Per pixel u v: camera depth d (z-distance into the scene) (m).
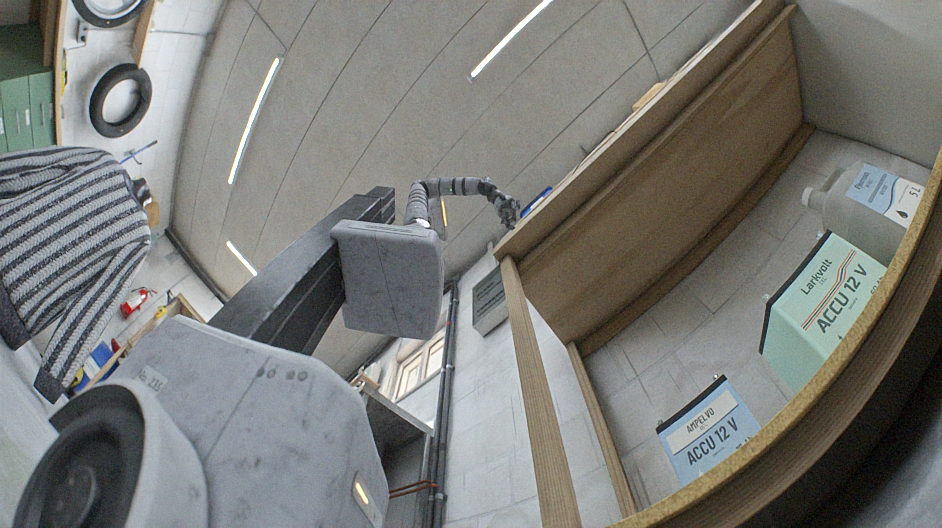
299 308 0.420
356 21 1.626
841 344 0.105
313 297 0.470
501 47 1.739
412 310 0.643
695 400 0.371
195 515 0.066
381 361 2.920
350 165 2.165
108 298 0.355
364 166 2.176
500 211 0.945
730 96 0.579
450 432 1.312
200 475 0.087
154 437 0.061
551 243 0.769
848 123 0.327
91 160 0.290
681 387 0.635
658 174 0.722
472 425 1.232
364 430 0.221
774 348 0.309
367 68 1.807
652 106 0.629
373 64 1.796
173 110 1.469
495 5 1.623
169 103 1.371
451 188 1.064
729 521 0.143
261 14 1.461
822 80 0.374
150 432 0.061
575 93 1.920
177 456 0.072
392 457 1.532
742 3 1.302
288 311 0.386
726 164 0.688
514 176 2.247
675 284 0.837
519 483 0.847
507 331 1.515
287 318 0.381
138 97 0.973
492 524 0.798
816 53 0.347
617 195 0.758
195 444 0.104
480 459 1.054
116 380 0.065
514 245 0.836
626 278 0.902
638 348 0.837
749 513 0.131
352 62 1.774
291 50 1.661
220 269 2.638
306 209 2.335
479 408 1.277
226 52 1.542
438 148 2.130
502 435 1.060
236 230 2.398
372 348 3.202
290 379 0.175
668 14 1.529
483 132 2.076
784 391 0.370
